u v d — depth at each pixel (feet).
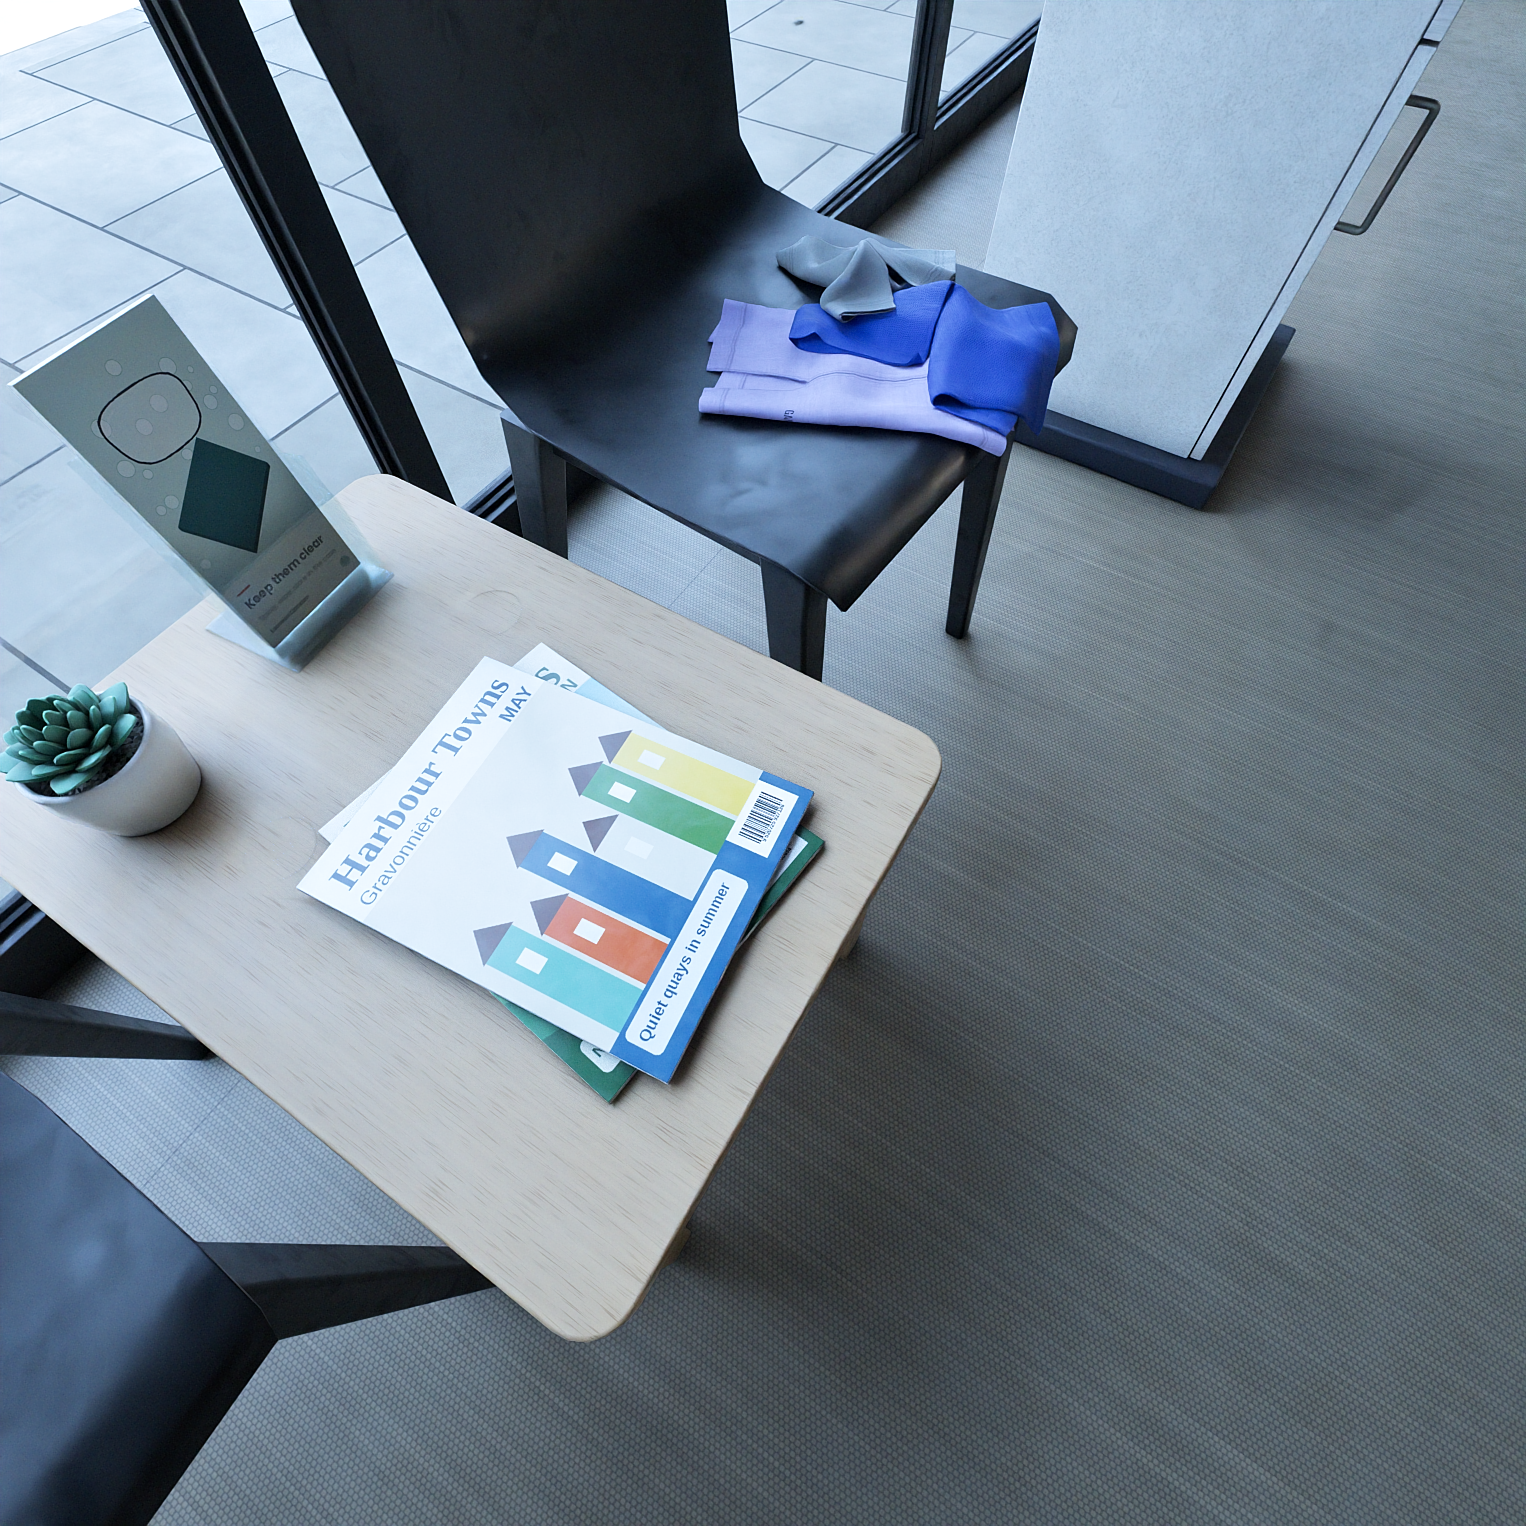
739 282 2.641
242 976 1.585
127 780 1.589
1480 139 6.199
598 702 1.888
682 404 2.322
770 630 2.264
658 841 1.682
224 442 1.747
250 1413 2.323
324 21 1.693
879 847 1.713
